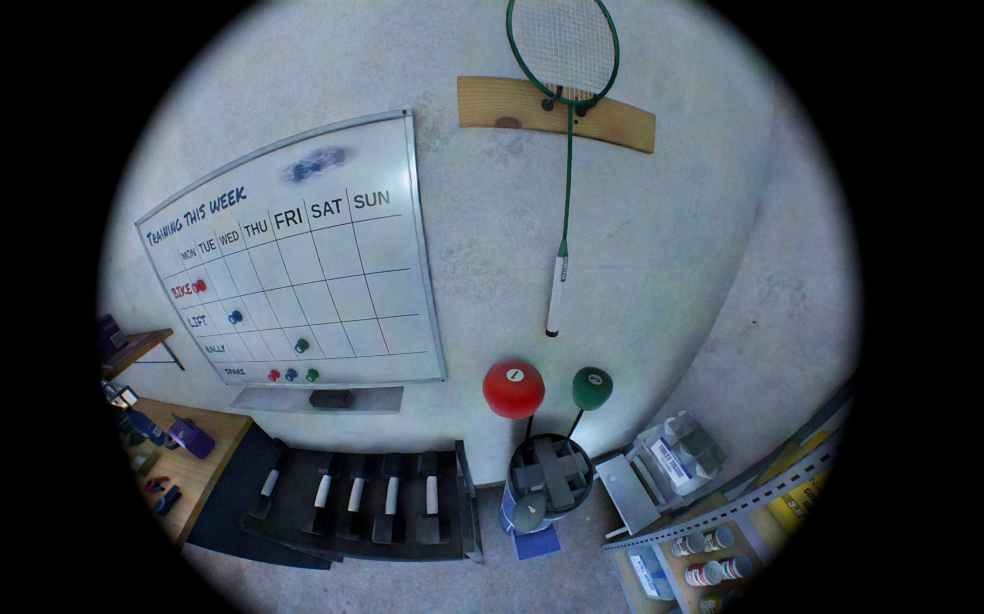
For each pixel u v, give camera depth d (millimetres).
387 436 631
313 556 527
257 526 313
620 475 846
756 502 175
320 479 505
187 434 303
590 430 821
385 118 226
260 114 180
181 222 203
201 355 373
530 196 331
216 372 390
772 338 374
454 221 337
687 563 301
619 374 629
